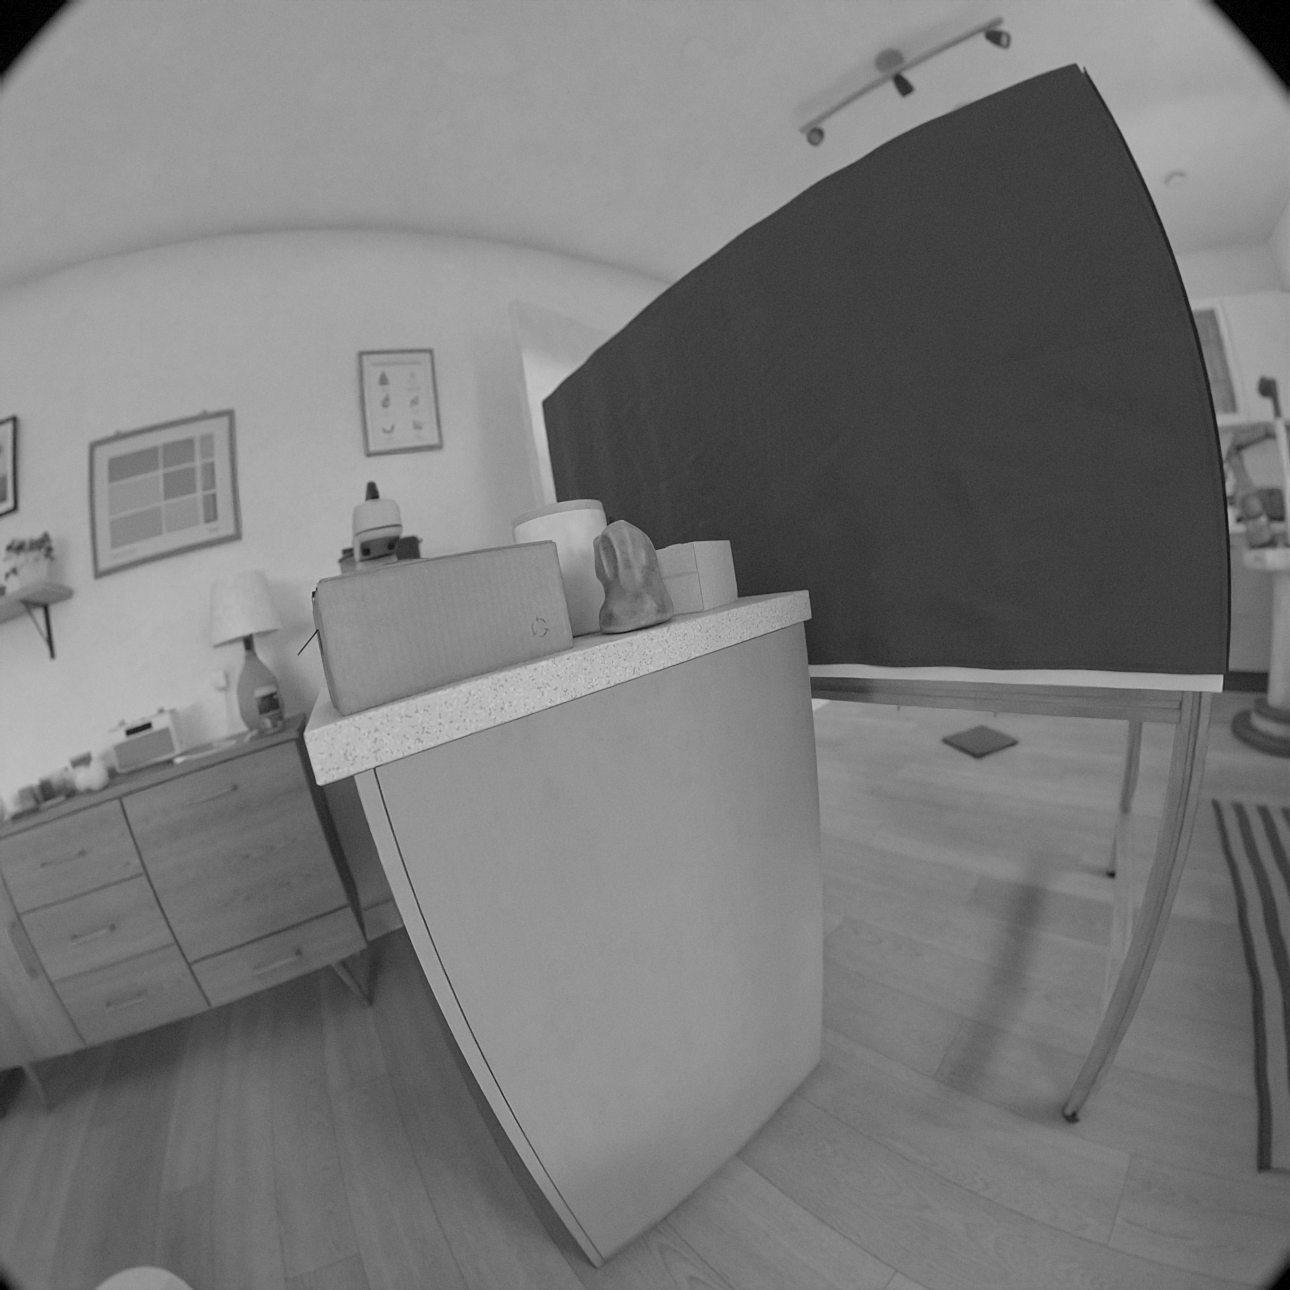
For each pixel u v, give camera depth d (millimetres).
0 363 493
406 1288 409
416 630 377
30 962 483
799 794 678
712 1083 599
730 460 797
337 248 1262
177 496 1051
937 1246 378
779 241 588
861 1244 431
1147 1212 221
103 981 631
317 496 1366
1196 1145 246
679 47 815
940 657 587
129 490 937
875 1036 832
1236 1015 371
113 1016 630
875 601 647
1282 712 892
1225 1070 307
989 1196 414
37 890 537
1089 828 1167
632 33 751
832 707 3121
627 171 1387
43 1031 462
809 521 705
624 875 486
